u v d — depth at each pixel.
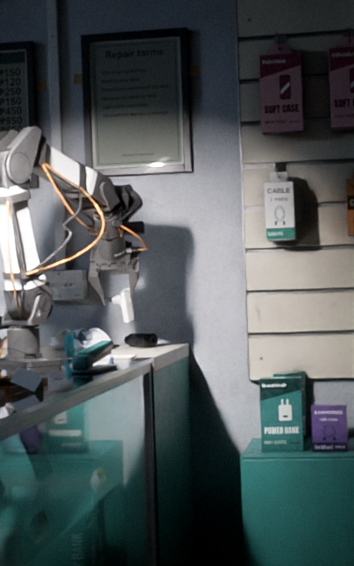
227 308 2.549
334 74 2.413
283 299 2.509
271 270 2.513
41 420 1.364
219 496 2.555
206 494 2.560
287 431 2.316
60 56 2.611
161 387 2.192
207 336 2.558
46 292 2.051
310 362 2.500
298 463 2.226
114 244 2.248
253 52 2.517
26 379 1.477
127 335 2.589
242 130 2.522
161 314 2.575
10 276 2.028
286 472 2.230
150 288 2.579
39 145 2.048
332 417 2.292
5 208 1.999
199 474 2.563
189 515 2.493
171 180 2.569
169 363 2.285
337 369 2.490
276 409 2.319
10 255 1.941
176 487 2.329
